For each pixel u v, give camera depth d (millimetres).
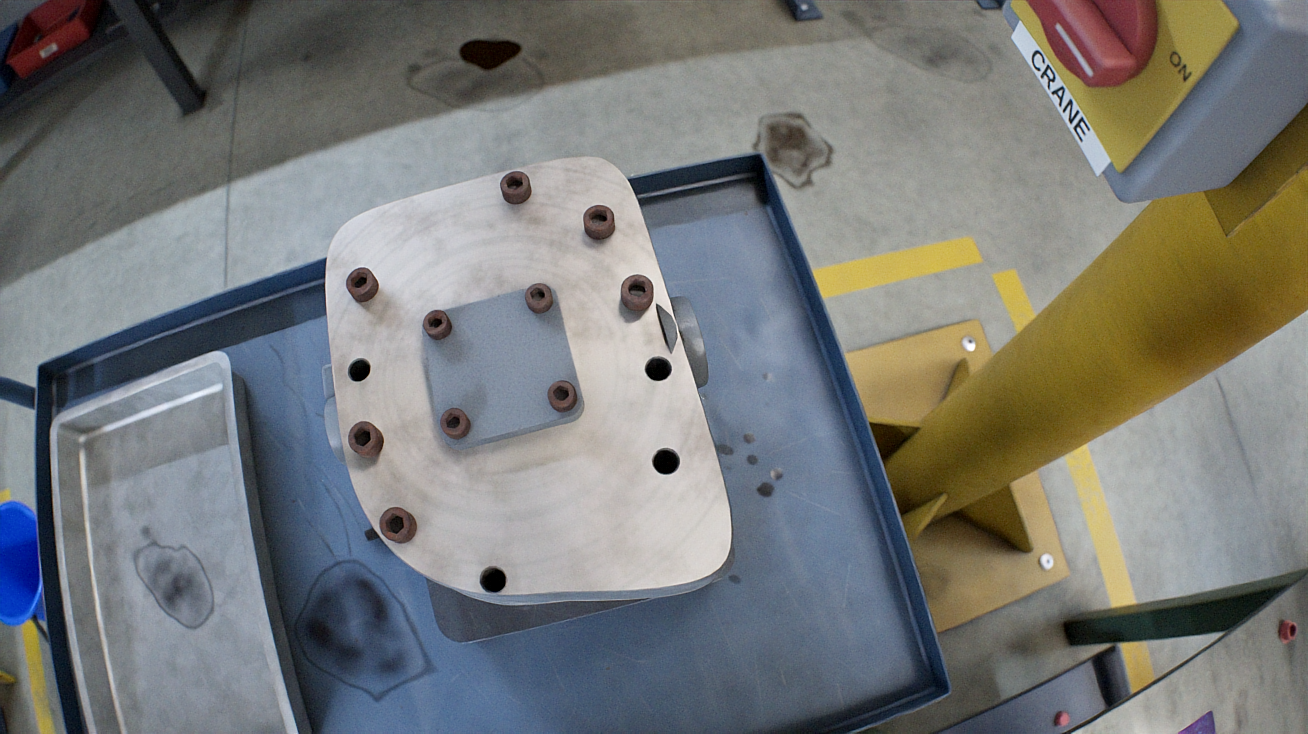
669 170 706
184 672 557
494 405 347
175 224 1625
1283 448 1520
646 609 606
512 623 520
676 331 371
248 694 557
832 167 1714
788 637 601
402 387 358
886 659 596
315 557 606
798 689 586
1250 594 812
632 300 365
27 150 1729
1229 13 145
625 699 580
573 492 344
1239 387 1573
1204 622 923
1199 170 214
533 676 584
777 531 631
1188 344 547
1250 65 151
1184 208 495
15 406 1442
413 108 1744
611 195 396
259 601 543
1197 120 180
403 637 588
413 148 1701
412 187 1663
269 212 1637
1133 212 1729
